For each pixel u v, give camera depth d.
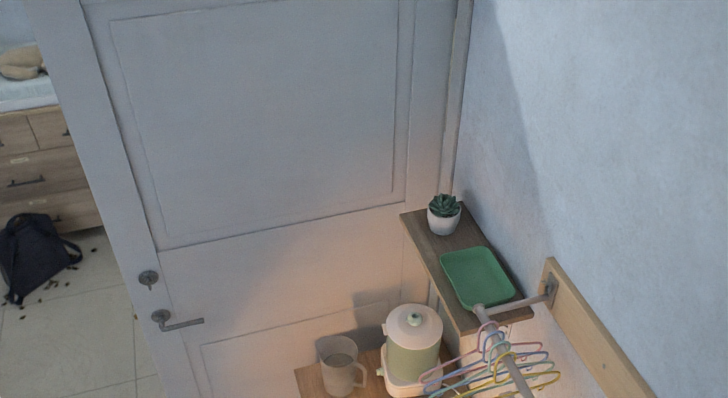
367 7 1.425
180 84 1.407
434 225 1.587
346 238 1.867
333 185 1.725
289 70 1.466
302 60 1.460
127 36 1.306
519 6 1.230
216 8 1.325
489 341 1.723
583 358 1.223
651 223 0.980
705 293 0.898
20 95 2.864
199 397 2.134
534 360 1.476
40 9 1.221
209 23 1.340
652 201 0.968
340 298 2.030
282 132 1.568
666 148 0.916
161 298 1.795
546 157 1.244
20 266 3.094
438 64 1.577
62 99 1.346
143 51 1.335
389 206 1.837
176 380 2.042
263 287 1.892
